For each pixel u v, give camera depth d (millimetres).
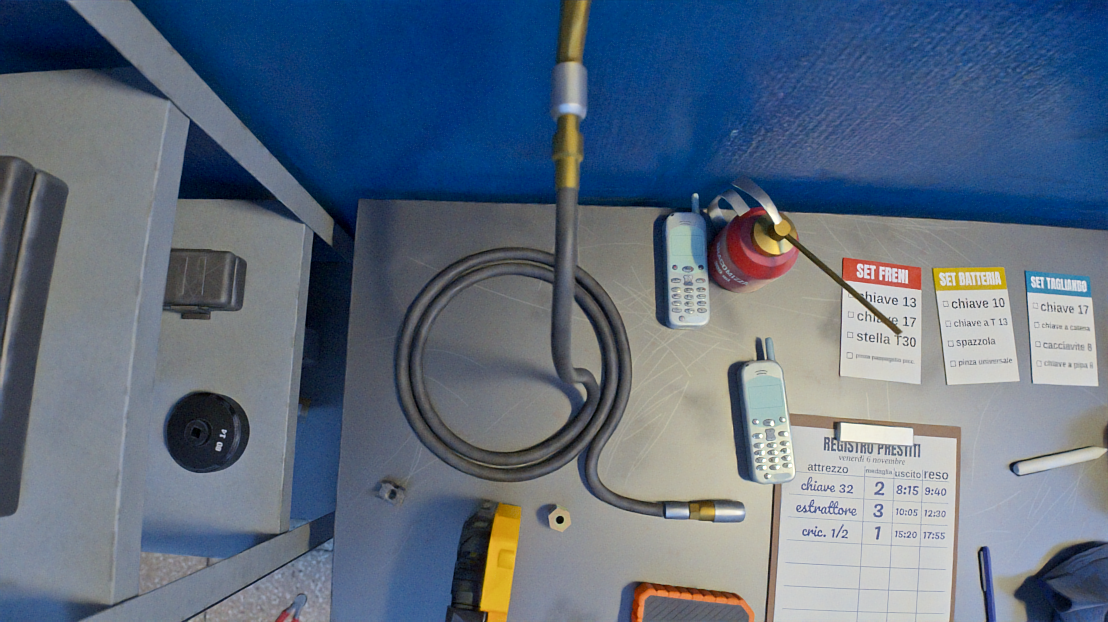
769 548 682
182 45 467
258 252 733
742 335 723
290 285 727
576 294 716
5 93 445
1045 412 711
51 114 442
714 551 681
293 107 570
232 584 553
